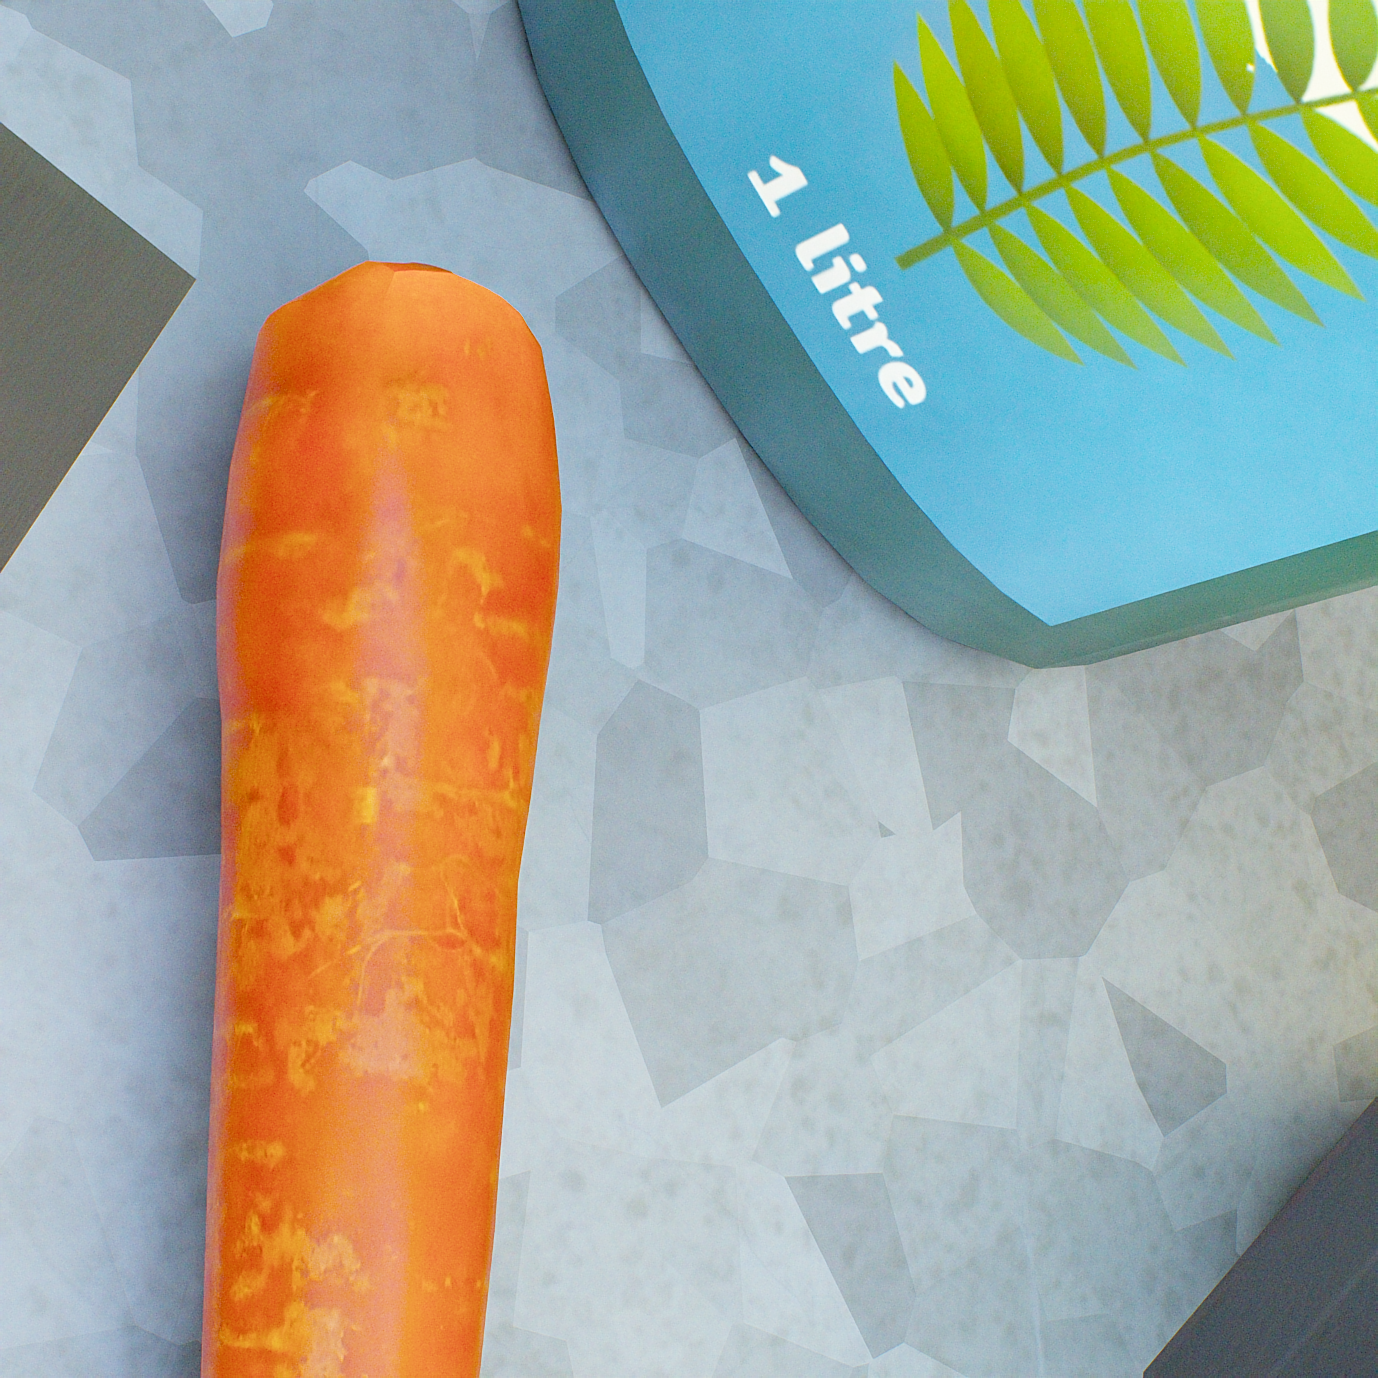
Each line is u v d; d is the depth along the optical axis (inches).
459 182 10.28
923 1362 10.64
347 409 8.84
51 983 9.05
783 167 9.58
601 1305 9.94
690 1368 10.10
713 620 10.60
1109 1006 11.36
